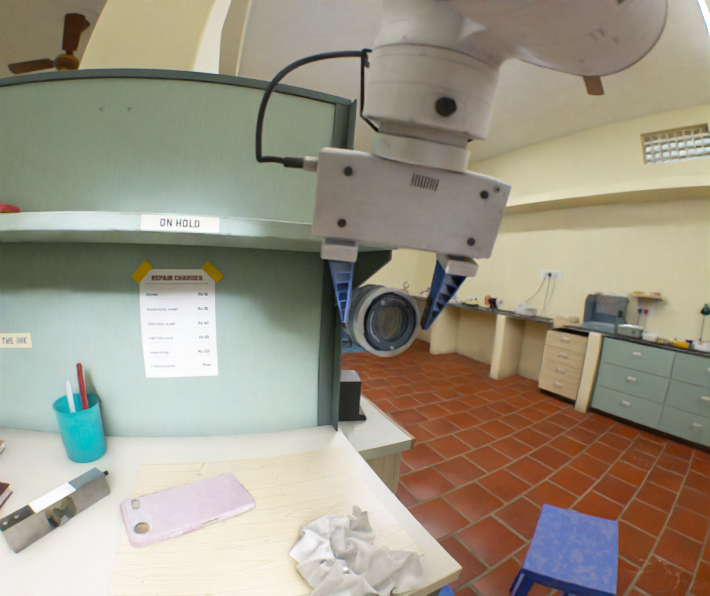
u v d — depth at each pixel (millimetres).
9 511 151
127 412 388
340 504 326
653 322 2069
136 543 196
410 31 131
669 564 583
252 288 464
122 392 384
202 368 439
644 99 1709
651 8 55
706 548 540
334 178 194
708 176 1294
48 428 322
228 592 178
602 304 2530
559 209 3056
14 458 230
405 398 2826
